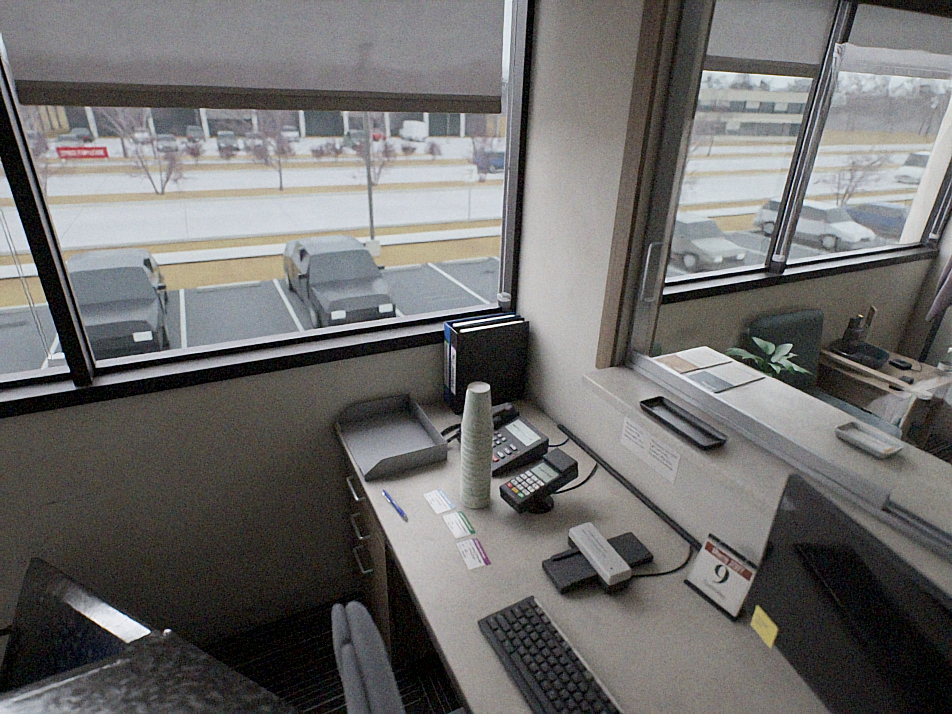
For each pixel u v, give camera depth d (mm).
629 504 1432
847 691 803
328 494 1851
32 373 1398
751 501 1012
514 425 1653
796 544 873
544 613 1105
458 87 1550
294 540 1863
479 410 1284
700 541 1298
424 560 1240
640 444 1431
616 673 1007
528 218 1731
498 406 1681
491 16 1514
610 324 1437
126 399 1441
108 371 1452
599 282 1470
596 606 1140
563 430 1729
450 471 1538
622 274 1362
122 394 1420
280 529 1820
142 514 1585
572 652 1022
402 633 1653
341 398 1728
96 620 1272
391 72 1456
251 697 1046
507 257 1845
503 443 1596
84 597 1327
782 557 904
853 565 775
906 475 1065
